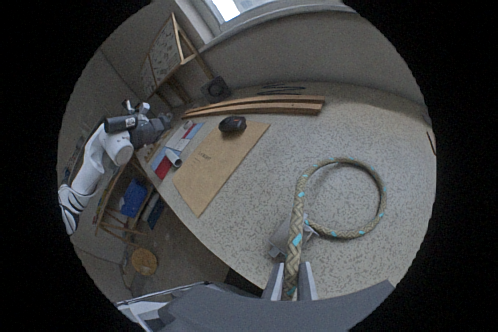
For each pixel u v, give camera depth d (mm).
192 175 355
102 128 179
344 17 116
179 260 1029
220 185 291
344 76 304
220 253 206
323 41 239
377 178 147
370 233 121
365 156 184
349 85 303
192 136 506
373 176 157
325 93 325
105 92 880
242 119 344
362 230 124
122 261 1350
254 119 385
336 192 182
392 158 149
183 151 471
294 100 339
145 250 1060
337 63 280
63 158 466
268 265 166
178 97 958
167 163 483
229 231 225
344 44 205
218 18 338
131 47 480
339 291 96
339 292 95
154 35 387
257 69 474
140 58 605
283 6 209
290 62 377
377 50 136
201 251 1013
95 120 889
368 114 220
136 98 1333
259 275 161
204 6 264
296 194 122
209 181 312
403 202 105
